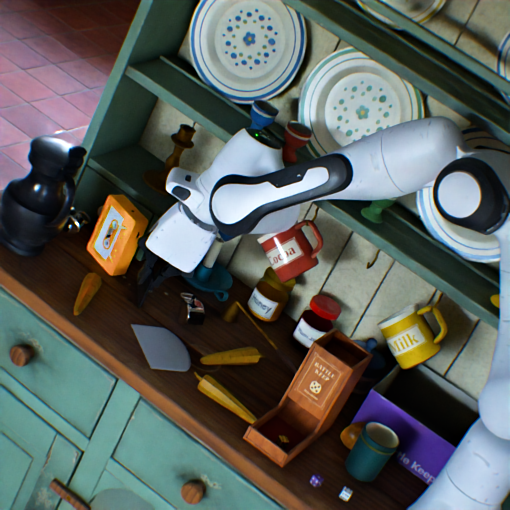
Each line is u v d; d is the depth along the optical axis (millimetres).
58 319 2165
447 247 2239
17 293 2196
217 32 2391
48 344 2218
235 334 2351
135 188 2395
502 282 1888
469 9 2162
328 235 2404
